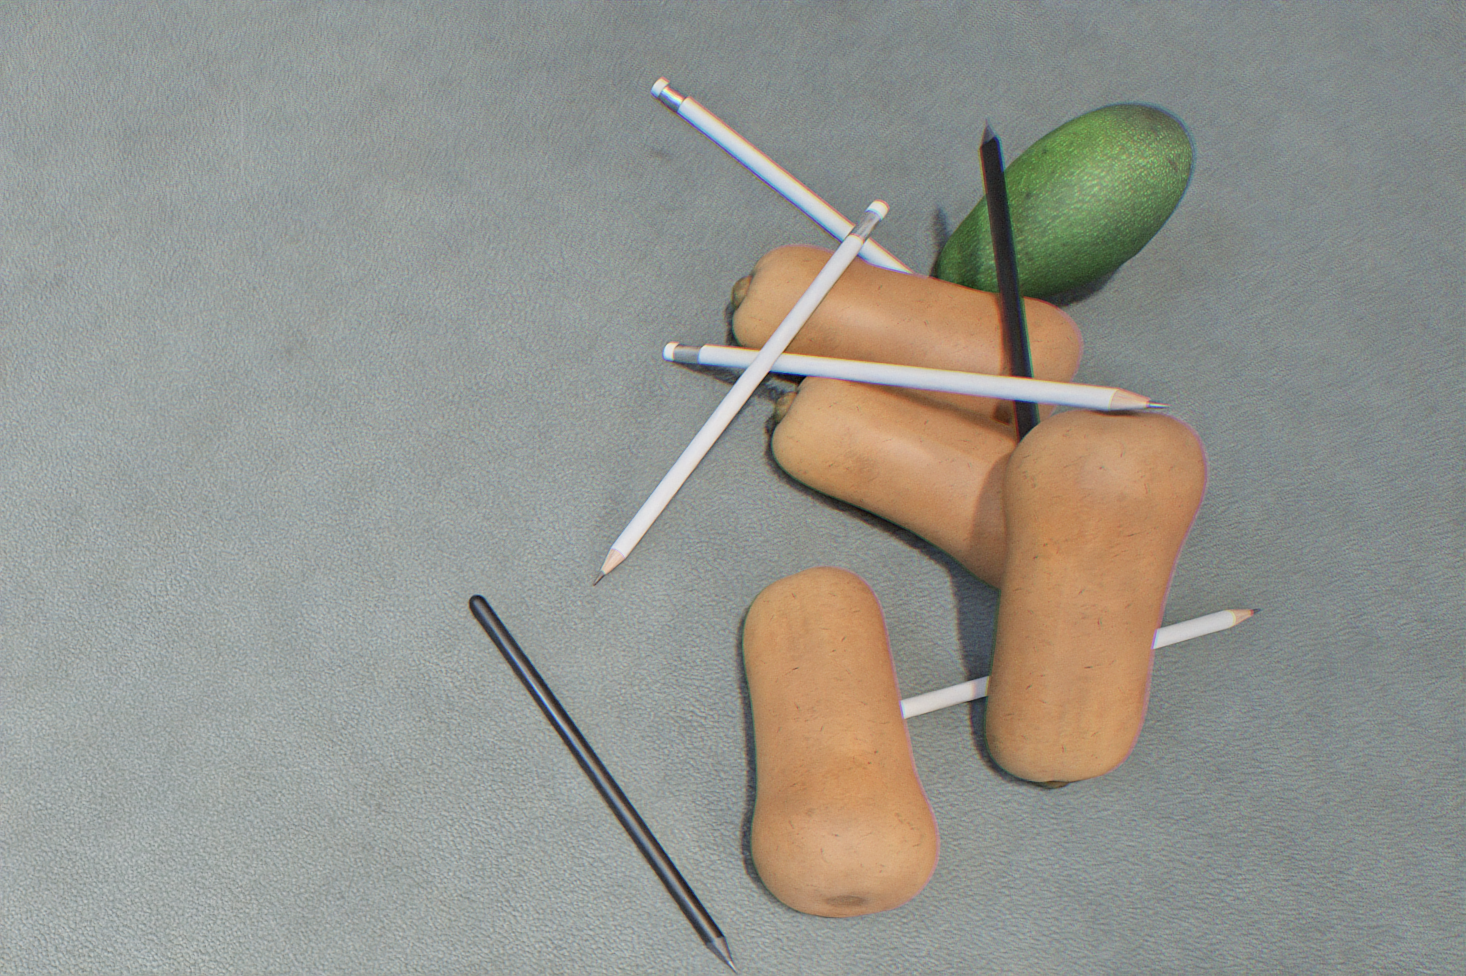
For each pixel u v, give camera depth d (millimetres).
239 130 578
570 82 587
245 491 512
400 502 509
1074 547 406
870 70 589
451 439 519
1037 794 465
